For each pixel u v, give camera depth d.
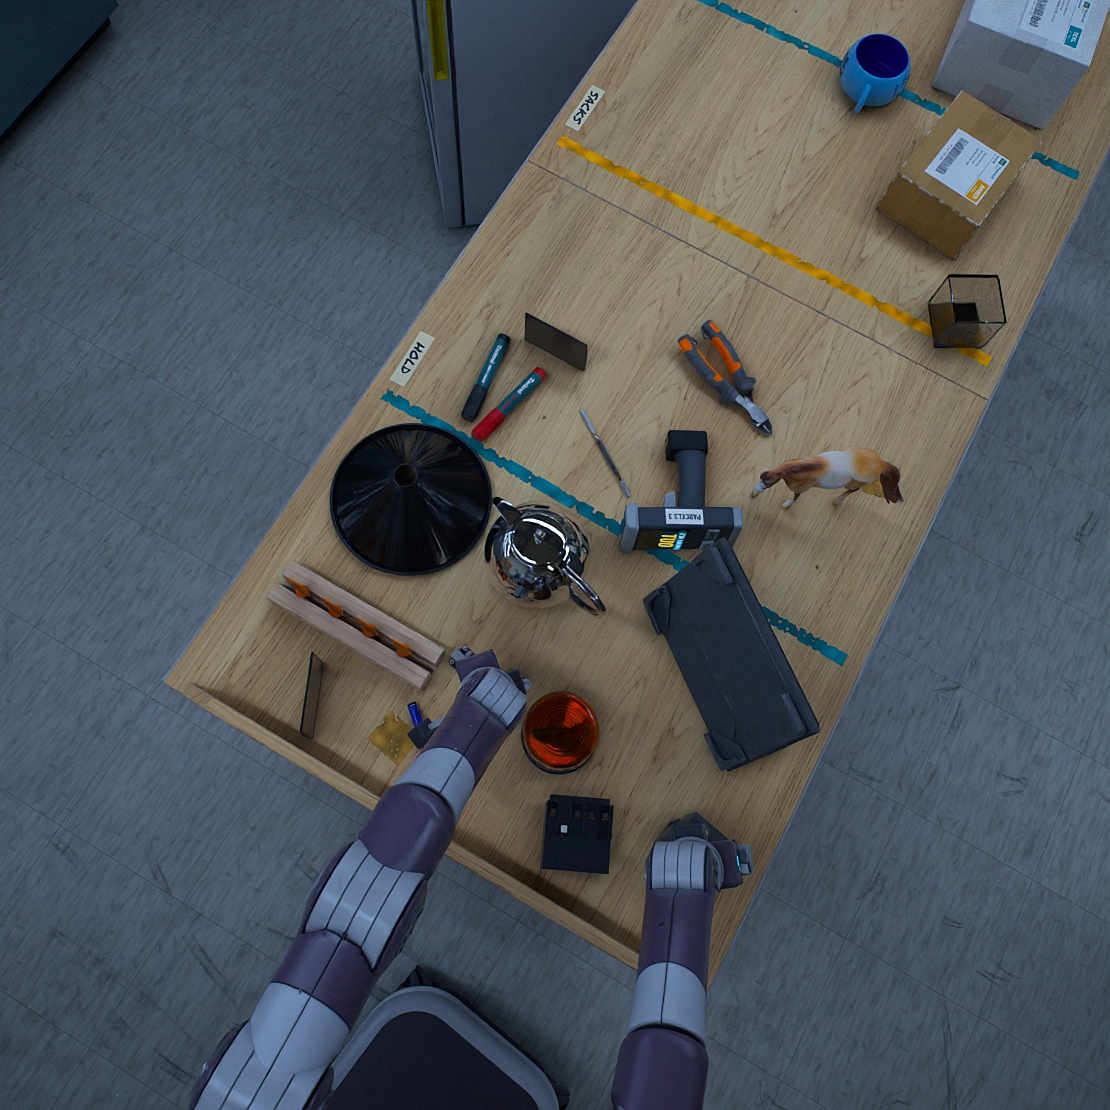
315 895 0.837
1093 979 2.084
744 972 2.051
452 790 0.929
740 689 1.246
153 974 1.991
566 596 1.288
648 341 1.493
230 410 2.348
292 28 2.673
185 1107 1.927
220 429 2.333
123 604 2.202
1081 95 1.669
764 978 2.050
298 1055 0.796
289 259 2.471
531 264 1.520
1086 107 1.662
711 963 1.246
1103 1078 2.030
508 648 1.347
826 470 1.316
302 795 2.106
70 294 2.412
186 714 2.141
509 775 1.299
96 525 2.250
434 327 1.480
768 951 2.066
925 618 2.292
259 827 2.082
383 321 2.436
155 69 2.612
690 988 0.880
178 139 2.554
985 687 2.252
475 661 1.188
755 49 1.660
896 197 1.534
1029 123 1.641
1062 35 1.525
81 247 2.450
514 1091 1.742
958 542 2.350
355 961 0.825
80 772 2.095
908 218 1.552
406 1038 1.757
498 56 2.001
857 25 1.686
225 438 2.327
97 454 2.299
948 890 2.120
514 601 1.291
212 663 1.320
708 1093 1.983
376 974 0.841
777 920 2.084
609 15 1.955
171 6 2.673
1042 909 2.119
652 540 1.358
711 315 1.511
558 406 1.454
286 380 2.377
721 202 1.570
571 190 1.562
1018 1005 2.061
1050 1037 2.047
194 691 1.284
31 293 2.407
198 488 2.288
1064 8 1.540
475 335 1.480
